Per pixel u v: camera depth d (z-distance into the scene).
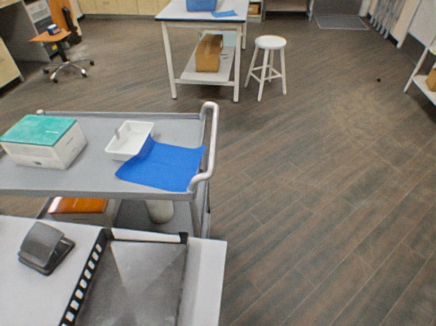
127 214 1.201
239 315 1.330
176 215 1.193
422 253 1.553
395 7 4.009
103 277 0.699
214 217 1.761
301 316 1.322
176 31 4.567
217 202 1.852
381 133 2.391
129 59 3.714
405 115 2.593
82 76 3.344
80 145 1.001
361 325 1.289
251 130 2.457
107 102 2.868
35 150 0.884
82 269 0.655
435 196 1.858
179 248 0.756
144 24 4.889
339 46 3.938
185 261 0.683
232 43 3.418
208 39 3.097
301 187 1.939
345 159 2.149
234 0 2.700
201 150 0.959
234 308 1.354
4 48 2.953
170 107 2.773
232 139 2.364
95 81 3.237
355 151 2.219
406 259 1.528
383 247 1.584
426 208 1.785
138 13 4.984
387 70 3.324
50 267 0.709
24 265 0.730
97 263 0.721
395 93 2.906
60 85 3.176
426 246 1.584
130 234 0.796
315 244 1.606
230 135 2.407
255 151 2.240
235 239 1.640
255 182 1.983
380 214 1.756
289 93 2.945
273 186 1.951
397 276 1.458
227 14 2.310
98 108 2.782
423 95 2.865
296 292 1.405
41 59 3.658
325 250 1.576
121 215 1.198
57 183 0.887
